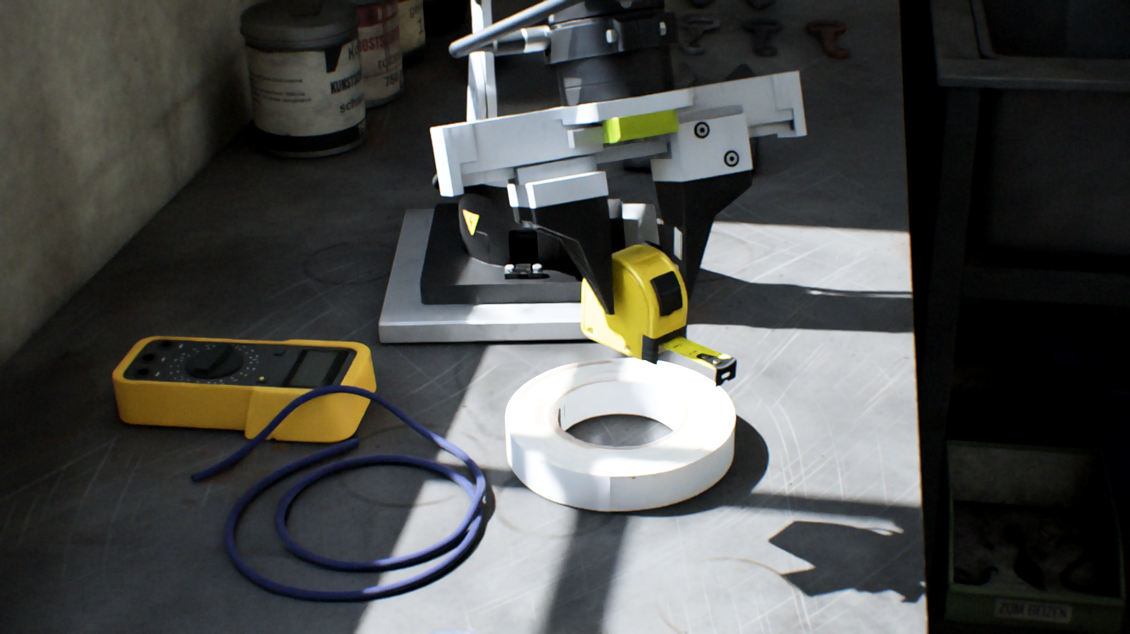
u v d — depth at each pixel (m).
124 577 0.823
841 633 0.766
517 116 0.734
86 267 1.173
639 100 0.730
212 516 0.871
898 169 1.299
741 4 1.744
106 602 0.804
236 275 1.150
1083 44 1.964
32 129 1.081
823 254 1.155
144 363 0.970
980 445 2.114
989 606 1.915
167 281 1.144
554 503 0.874
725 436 0.884
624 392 0.948
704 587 0.802
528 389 0.937
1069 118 1.629
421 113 1.453
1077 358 2.222
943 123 1.604
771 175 1.295
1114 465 2.098
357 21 1.343
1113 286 1.655
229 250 1.190
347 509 0.874
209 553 0.840
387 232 1.212
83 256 1.167
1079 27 1.955
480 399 0.979
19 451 0.938
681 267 0.775
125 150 1.225
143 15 1.242
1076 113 1.625
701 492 0.879
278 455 0.926
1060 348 2.197
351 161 1.349
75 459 0.929
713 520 0.855
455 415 0.962
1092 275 1.665
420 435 0.942
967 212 1.642
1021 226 1.693
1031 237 1.696
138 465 0.921
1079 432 2.101
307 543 0.846
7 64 1.044
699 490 0.874
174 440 0.945
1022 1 1.953
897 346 1.026
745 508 0.864
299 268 1.158
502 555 0.831
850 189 1.264
